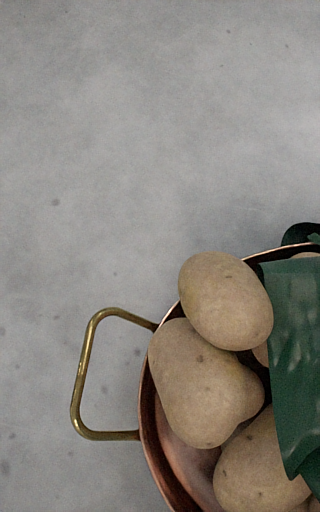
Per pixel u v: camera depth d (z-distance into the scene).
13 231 0.481
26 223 0.484
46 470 0.411
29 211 0.488
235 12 0.567
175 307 0.377
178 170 0.501
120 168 0.503
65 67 0.544
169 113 0.523
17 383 0.434
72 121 0.522
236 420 0.281
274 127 0.516
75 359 0.440
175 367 0.306
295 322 0.323
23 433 0.421
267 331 0.290
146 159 0.506
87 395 0.430
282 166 0.501
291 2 0.571
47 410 0.427
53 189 0.496
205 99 0.529
